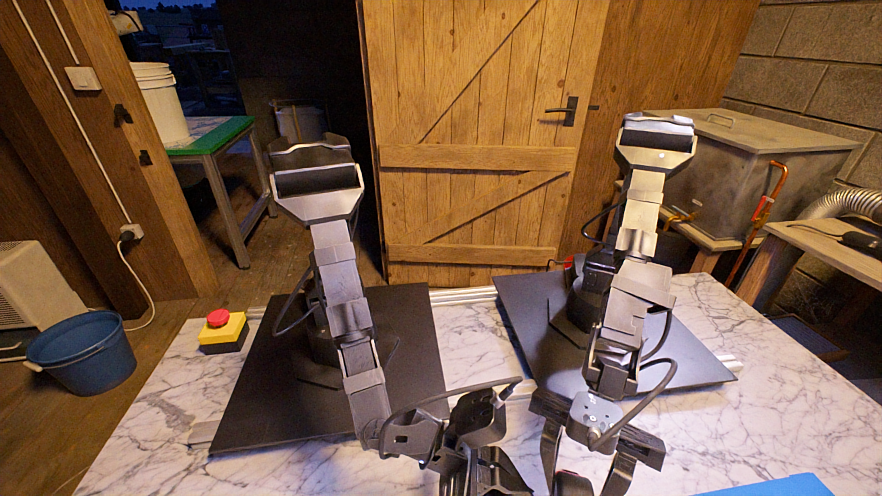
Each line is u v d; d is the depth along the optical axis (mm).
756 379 734
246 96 3989
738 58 1837
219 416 652
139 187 1685
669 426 646
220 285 2136
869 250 994
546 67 1497
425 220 1894
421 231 1902
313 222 416
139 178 1665
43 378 1587
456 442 381
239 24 3650
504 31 1416
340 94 4126
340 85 4078
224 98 7042
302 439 583
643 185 507
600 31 1423
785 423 655
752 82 1777
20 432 1381
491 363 758
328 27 3782
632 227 487
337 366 684
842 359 1303
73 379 1433
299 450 602
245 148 4370
